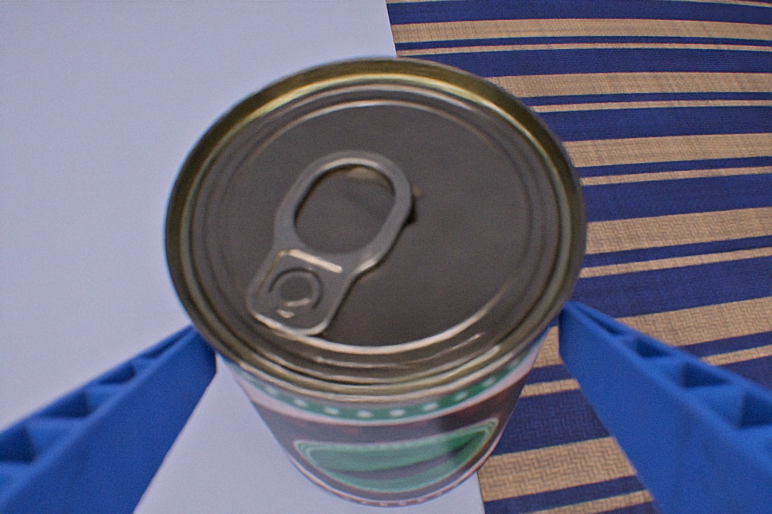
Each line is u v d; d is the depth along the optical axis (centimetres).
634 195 24.6
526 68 28.1
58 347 20.7
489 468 19.0
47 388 19.9
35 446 7.0
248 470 18.9
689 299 22.3
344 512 18.4
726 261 23.2
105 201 23.9
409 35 29.0
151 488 18.5
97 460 7.0
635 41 29.6
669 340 21.4
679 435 6.9
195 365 11.1
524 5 30.6
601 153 25.7
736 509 5.5
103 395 8.3
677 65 28.9
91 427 6.9
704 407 6.6
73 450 6.4
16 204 23.8
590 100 27.2
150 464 8.6
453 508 18.6
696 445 6.5
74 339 20.9
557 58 28.6
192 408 10.7
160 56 28.3
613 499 18.6
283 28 29.4
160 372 9.3
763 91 28.4
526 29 29.6
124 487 7.6
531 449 19.4
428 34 29.1
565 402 20.2
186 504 18.3
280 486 18.7
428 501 18.7
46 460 5.9
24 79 27.6
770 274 22.9
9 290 21.8
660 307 22.1
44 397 19.8
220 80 27.5
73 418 7.9
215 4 30.4
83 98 26.9
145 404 8.6
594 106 27.0
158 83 27.3
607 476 19.0
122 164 24.9
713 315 22.0
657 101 27.5
